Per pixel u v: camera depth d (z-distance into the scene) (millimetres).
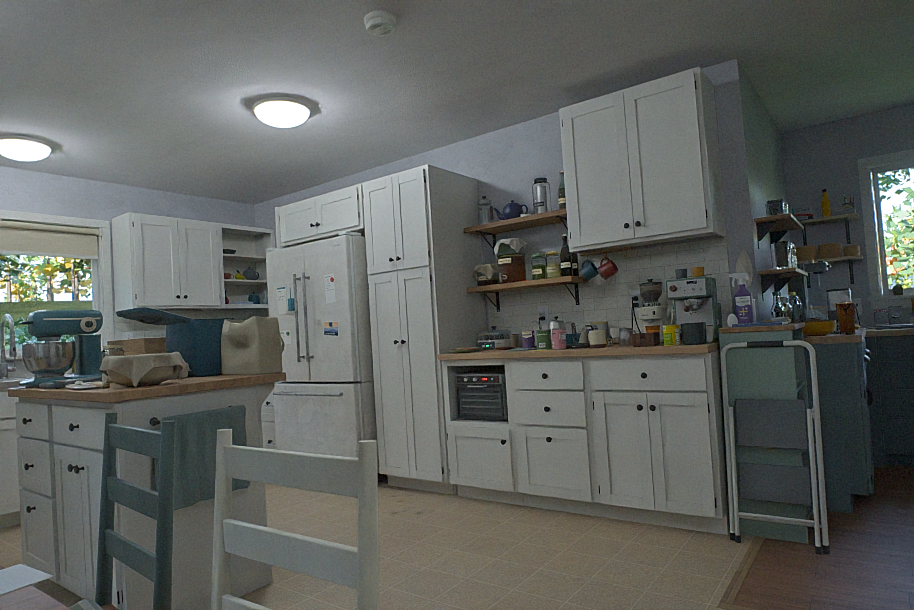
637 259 3458
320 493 3925
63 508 2326
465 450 3516
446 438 3655
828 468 2932
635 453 2888
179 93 3130
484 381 3502
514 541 2818
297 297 4240
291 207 4498
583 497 3049
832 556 2392
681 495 2755
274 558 905
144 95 3123
